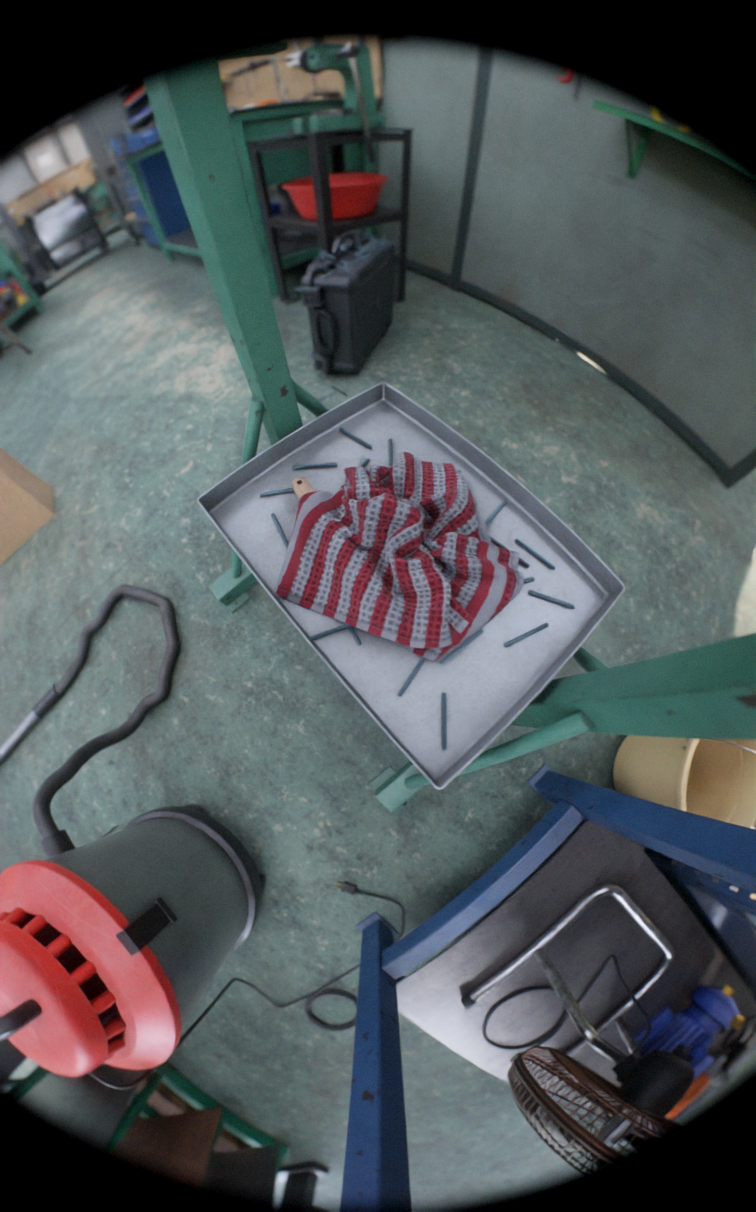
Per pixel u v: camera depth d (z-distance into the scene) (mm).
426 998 406
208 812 662
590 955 408
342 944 577
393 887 614
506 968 406
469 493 444
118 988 208
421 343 1040
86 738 705
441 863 625
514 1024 375
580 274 754
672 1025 292
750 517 836
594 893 431
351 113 364
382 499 390
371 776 680
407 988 414
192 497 875
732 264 361
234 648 758
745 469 763
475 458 477
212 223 179
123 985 212
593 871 457
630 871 450
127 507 880
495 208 729
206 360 1062
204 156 117
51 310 1538
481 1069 447
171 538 842
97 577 821
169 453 928
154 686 738
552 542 456
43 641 776
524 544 449
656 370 820
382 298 868
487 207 743
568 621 425
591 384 988
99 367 1131
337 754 693
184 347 1105
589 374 1005
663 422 945
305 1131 371
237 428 940
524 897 454
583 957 409
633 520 826
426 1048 482
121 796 668
